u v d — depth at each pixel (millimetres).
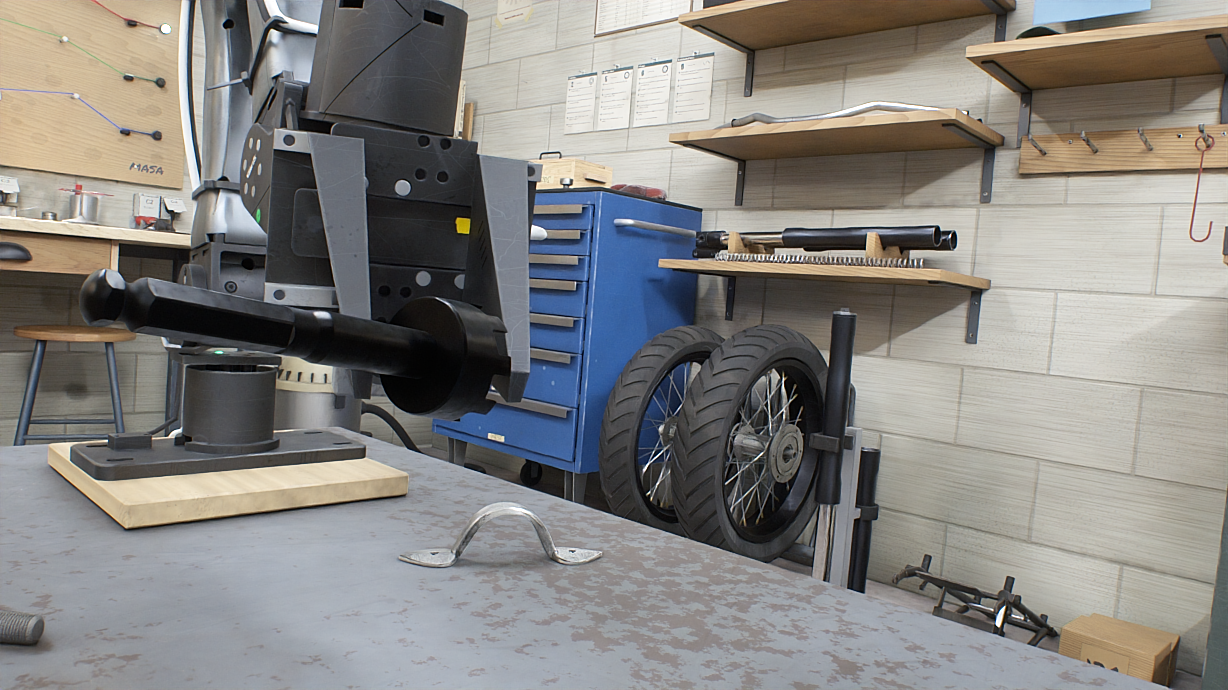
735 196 2572
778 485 2259
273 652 339
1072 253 1935
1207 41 1539
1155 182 1821
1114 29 1598
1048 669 381
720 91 2625
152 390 2784
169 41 2695
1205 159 1739
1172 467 1791
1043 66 1804
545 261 2385
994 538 2044
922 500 2169
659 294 2511
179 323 184
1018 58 1766
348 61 371
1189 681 1722
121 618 357
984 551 2060
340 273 260
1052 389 1960
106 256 2103
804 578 490
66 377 2593
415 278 318
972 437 2085
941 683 359
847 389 1762
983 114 2077
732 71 2595
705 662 364
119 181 2651
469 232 319
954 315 2121
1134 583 1835
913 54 2202
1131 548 1841
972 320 2082
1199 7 1764
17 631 319
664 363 2108
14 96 2402
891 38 2244
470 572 455
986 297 2067
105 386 2677
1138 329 1840
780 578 486
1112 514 1869
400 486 600
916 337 2188
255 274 564
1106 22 1889
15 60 2394
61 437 2203
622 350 2415
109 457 533
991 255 2060
